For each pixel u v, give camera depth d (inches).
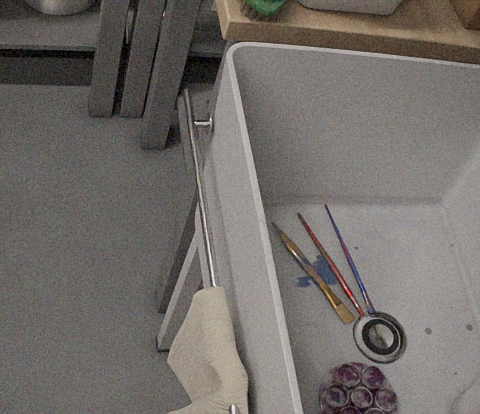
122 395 59.51
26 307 62.03
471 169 46.85
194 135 38.37
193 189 50.65
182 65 65.90
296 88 39.64
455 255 47.88
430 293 45.60
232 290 35.63
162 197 72.17
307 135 42.82
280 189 46.47
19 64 78.16
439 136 44.74
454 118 43.58
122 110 75.97
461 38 41.67
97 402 58.63
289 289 43.43
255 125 41.47
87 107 76.71
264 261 29.65
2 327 60.40
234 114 34.34
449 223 49.15
